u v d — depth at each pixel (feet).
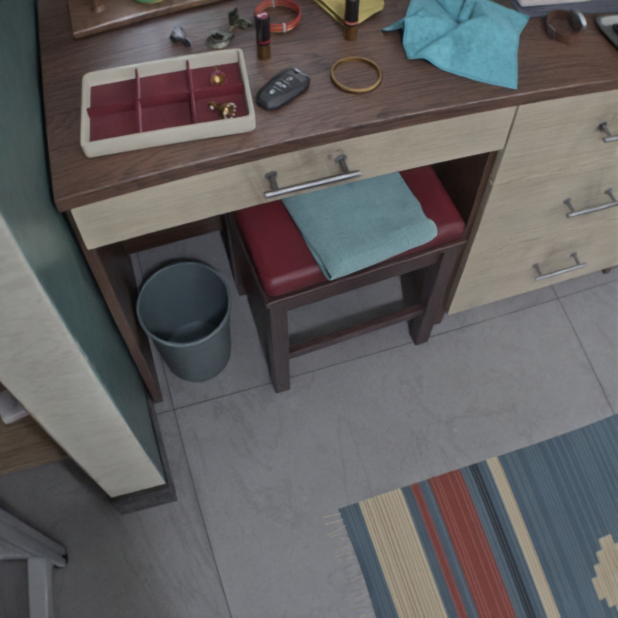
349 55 3.077
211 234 5.534
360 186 3.868
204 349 4.460
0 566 4.285
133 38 3.144
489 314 5.219
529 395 4.914
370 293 5.295
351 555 4.391
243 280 5.097
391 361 5.037
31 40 3.053
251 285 5.198
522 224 4.134
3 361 2.504
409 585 4.283
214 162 2.806
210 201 3.090
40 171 2.645
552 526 4.449
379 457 4.705
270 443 4.747
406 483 4.619
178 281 4.718
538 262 4.661
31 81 2.845
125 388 3.650
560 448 4.710
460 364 5.028
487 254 4.329
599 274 5.397
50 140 2.840
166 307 4.853
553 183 3.830
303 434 4.780
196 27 3.174
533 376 4.983
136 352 4.170
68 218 2.971
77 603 4.197
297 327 5.159
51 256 2.486
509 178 3.654
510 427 4.802
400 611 4.203
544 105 3.184
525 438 4.762
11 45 2.490
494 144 3.349
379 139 3.071
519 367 5.017
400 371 5.001
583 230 4.458
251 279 5.345
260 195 3.164
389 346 5.092
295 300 3.932
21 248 2.024
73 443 3.342
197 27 3.174
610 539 4.391
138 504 4.375
